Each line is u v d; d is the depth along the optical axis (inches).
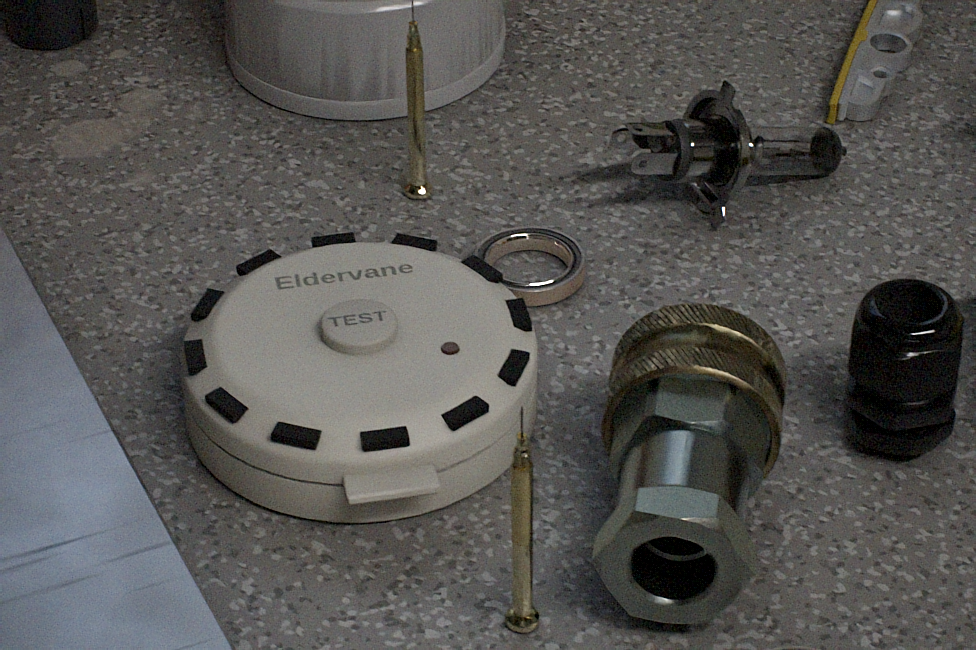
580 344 34.36
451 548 31.27
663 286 35.34
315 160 37.89
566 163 37.72
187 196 37.22
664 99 39.03
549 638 30.02
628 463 30.22
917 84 39.28
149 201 37.14
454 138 38.28
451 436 31.26
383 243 33.96
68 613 29.51
